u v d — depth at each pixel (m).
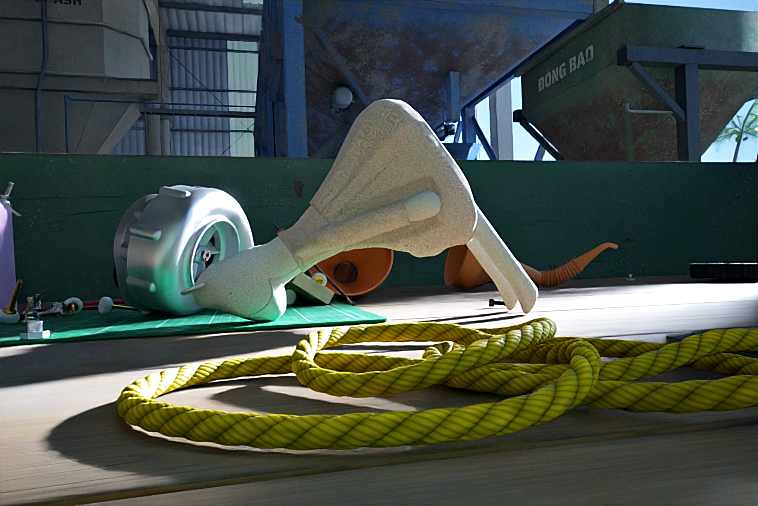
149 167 1.363
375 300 0.956
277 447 0.186
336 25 3.876
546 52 2.838
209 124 17.247
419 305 0.811
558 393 0.197
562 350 0.261
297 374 0.275
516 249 1.585
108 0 8.396
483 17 4.024
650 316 0.570
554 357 0.274
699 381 0.204
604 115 2.584
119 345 0.479
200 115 8.484
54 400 0.279
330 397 0.263
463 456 0.185
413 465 0.171
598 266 1.645
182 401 0.266
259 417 0.189
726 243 1.751
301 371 0.271
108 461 0.186
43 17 8.018
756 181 1.783
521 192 1.594
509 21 4.084
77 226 1.323
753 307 0.632
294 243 0.580
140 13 8.937
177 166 1.378
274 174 1.433
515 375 0.242
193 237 0.662
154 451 0.194
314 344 0.306
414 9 3.887
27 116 8.232
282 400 0.260
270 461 0.179
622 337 0.428
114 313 0.800
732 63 2.377
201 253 0.704
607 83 2.468
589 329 0.481
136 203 0.692
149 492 0.163
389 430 0.179
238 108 17.464
